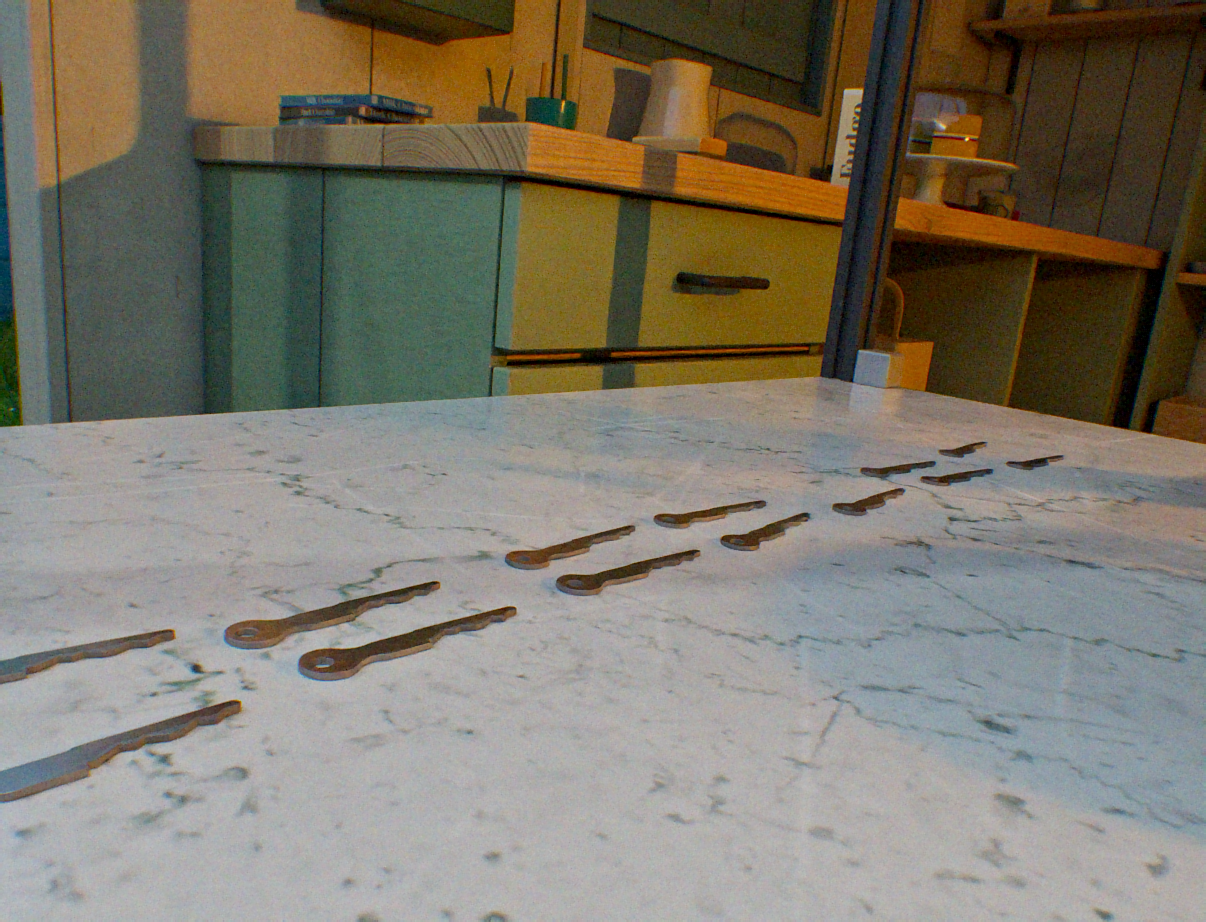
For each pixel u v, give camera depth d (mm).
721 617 256
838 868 155
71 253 1030
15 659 194
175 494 316
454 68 1317
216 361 1136
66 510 291
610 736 189
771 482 412
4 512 284
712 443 482
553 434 467
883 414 627
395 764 172
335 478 354
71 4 975
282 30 1136
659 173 831
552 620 243
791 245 1033
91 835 146
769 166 1886
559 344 819
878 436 545
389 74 1249
